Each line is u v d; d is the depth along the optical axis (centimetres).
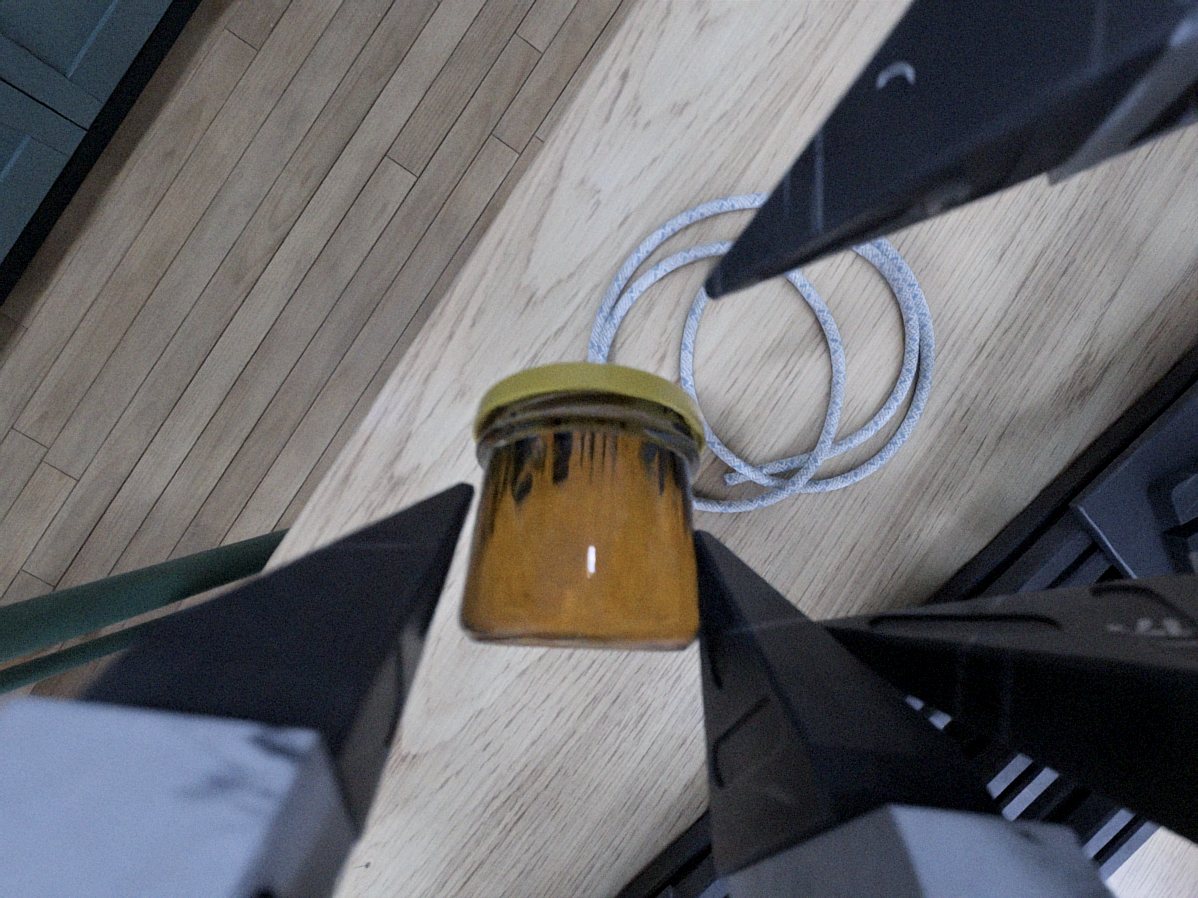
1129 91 5.4
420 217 92.0
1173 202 24.6
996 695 6.4
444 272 93.0
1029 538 23.6
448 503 8.7
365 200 90.8
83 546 90.3
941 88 5.7
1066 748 5.9
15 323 86.7
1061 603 6.9
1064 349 24.6
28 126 70.0
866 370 23.7
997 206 23.7
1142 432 23.8
